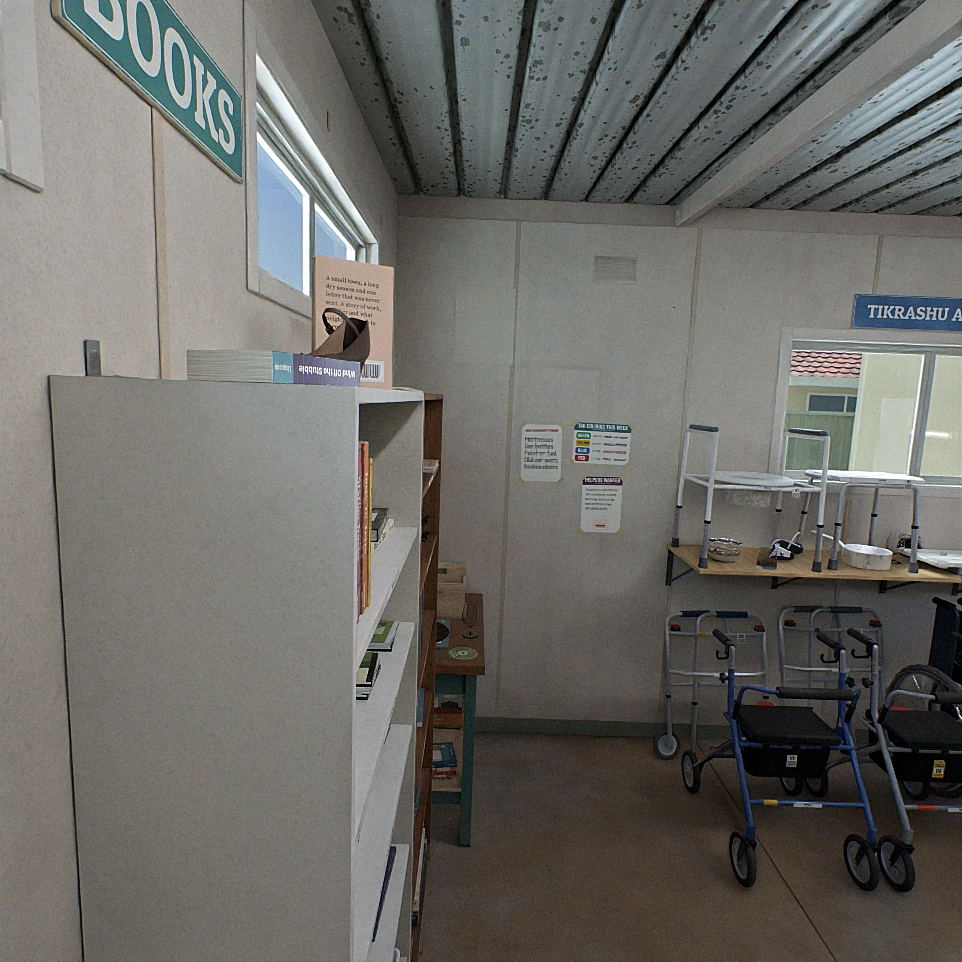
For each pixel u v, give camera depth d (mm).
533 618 3258
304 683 634
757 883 2349
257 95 1222
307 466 603
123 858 661
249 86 1049
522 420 3112
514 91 1919
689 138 2142
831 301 3034
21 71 535
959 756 2451
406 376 3079
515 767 3031
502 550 3202
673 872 2389
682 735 3346
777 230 2983
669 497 3169
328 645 628
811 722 2507
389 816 1148
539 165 2475
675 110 1918
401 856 1469
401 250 2995
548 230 2984
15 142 531
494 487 3159
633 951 2038
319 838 659
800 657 3293
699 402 3102
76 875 664
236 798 652
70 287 619
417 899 2010
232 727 641
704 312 3040
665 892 2290
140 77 714
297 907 670
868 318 3037
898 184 2538
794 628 3130
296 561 616
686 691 3318
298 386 592
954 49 1515
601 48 1649
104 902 669
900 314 3035
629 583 3233
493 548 3204
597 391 3092
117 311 701
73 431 597
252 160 1074
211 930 674
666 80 1748
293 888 667
